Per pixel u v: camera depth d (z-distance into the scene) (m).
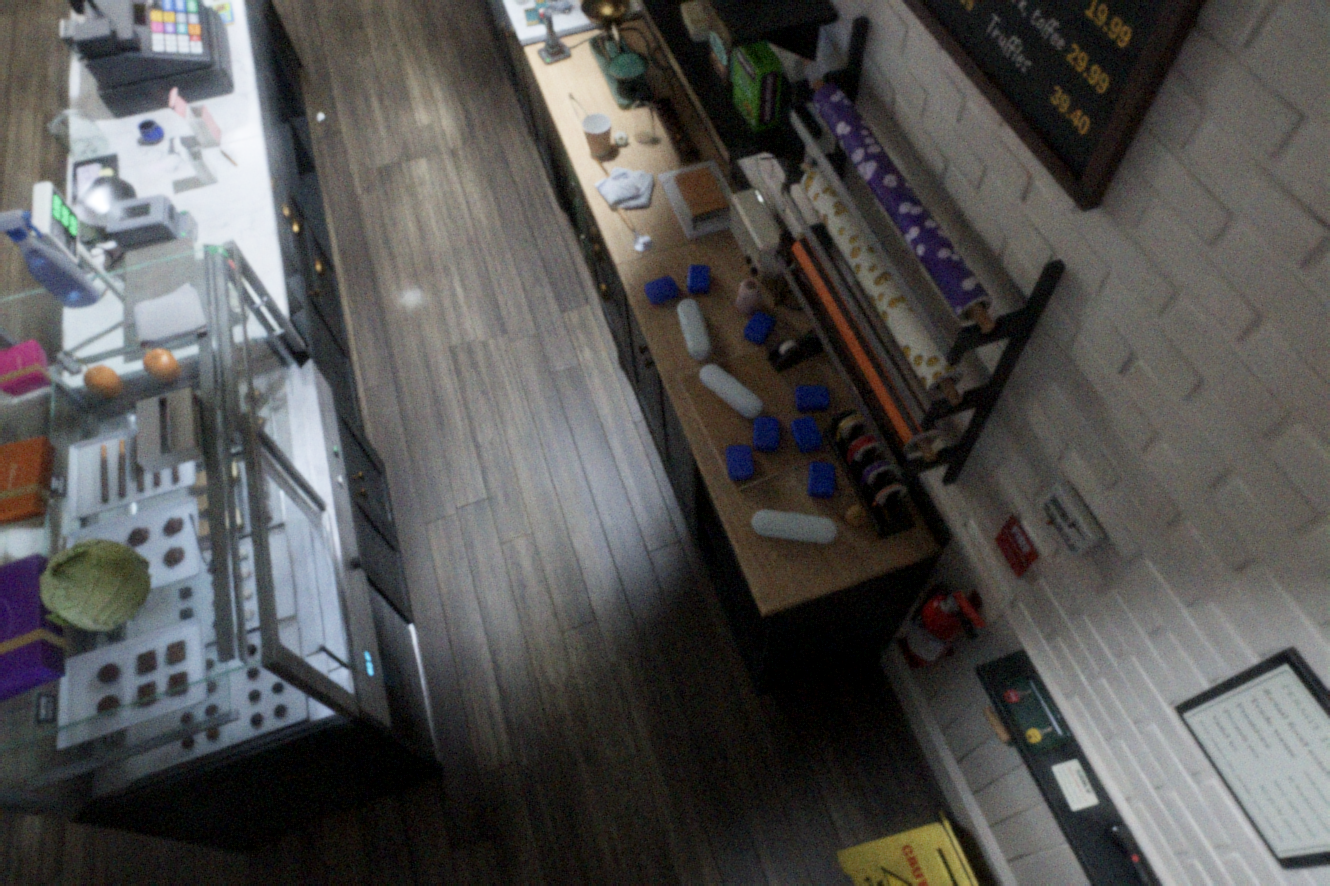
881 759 2.715
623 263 2.631
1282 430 1.048
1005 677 1.827
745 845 2.599
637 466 3.309
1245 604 1.192
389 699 2.338
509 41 3.982
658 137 2.926
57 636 1.635
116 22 3.023
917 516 2.145
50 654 1.593
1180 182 1.075
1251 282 1.020
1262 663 1.174
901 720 2.775
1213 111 1.005
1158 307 1.175
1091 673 1.639
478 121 4.419
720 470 2.235
